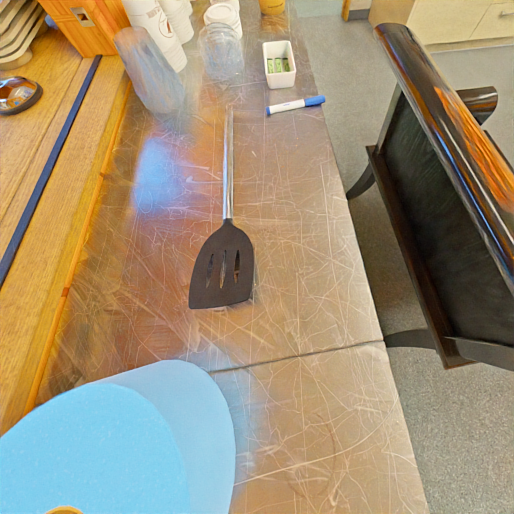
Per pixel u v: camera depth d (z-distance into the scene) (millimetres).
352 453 310
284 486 297
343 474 301
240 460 308
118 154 550
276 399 337
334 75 1929
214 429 271
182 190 503
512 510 806
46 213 403
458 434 898
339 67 1979
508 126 1651
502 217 312
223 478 256
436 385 969
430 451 876
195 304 351
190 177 518
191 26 781
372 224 1307
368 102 1774
